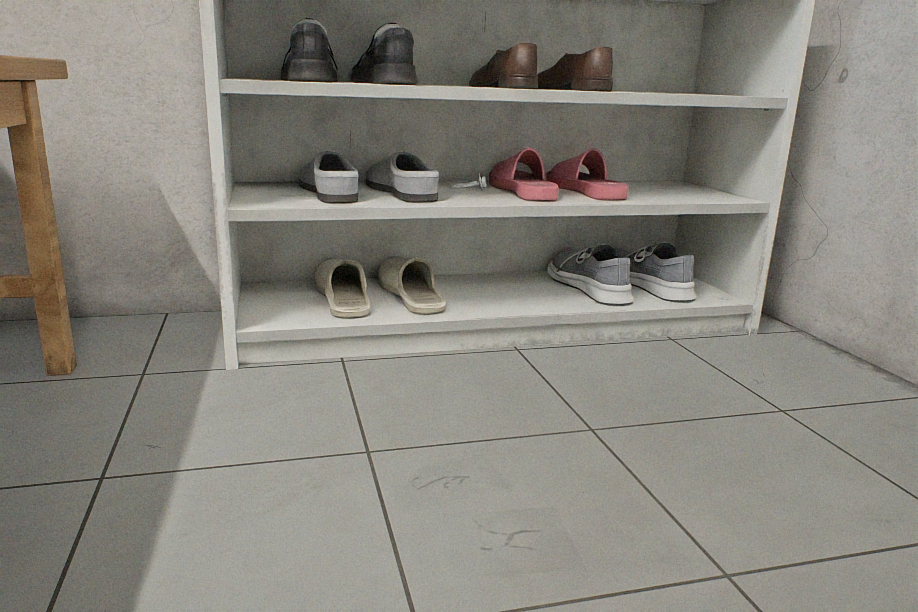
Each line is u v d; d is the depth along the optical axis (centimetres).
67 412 94.3
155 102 123.0
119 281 130.5
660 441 92.1
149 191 127.1
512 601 62.7
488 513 75.4
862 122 120.1
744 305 131.4
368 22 126.3
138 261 130.3
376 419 95.4
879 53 116.2
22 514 72.5
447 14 129.3
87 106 120.5
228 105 120.6
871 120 118.3
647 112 145.2
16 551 67.0
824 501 79.8
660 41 141.3
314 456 85.5
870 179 119.1
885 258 116.9
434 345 119.5
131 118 122.8
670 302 131.3
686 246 152.0
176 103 123.9
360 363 113.9
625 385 109.0
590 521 74.6
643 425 96.3
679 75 144.5
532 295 132.7
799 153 134.7
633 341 128.0
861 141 120.5
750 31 128.9
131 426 91.2
